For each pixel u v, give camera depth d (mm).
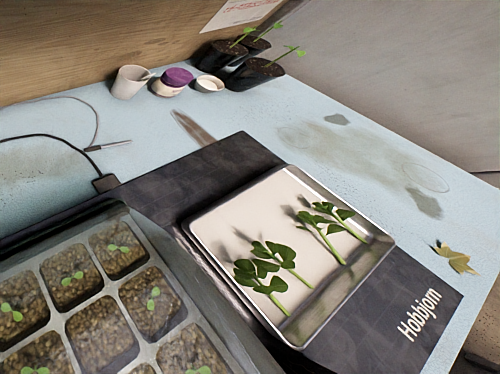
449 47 308
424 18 314
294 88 425
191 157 297
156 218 240
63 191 255
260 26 434
